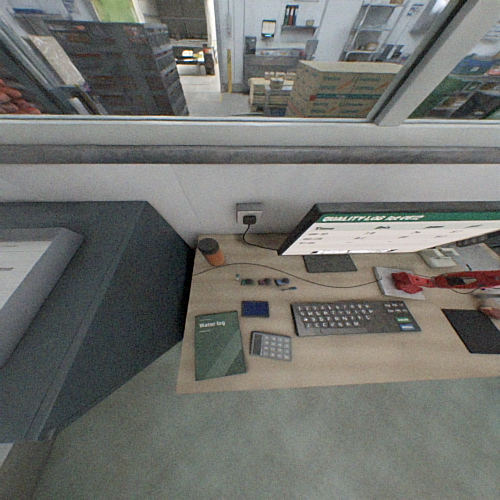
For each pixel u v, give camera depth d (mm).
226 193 467
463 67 3039
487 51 4408
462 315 539
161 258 538
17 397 218
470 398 911
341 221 299
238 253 673
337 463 765
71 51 1640
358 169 394
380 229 342
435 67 230
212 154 336
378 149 342
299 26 3789
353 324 500
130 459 759
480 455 788
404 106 277
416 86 250
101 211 435
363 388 927
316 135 322
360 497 710
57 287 309
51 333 263
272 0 3544
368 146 350
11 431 200
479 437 823
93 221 413
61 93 2315
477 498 715
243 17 3747
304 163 367
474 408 887
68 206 444
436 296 580
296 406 877
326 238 386
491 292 592
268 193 474
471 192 501
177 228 686
